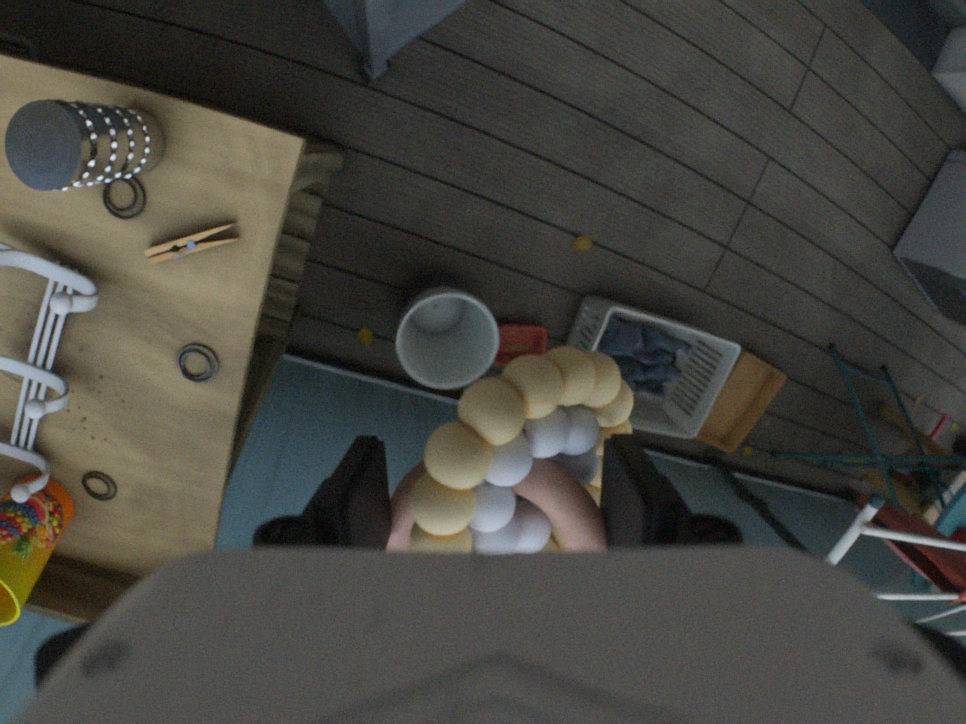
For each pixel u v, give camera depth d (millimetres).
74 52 882
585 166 1203
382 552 61
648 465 109
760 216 1337
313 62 1002
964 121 1296
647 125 1179
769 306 1475
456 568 58
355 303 1259
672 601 50
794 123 1229
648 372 1399
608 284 1353
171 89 967
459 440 103
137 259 345
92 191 317
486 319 1078
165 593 53
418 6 812
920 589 1176
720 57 1125
